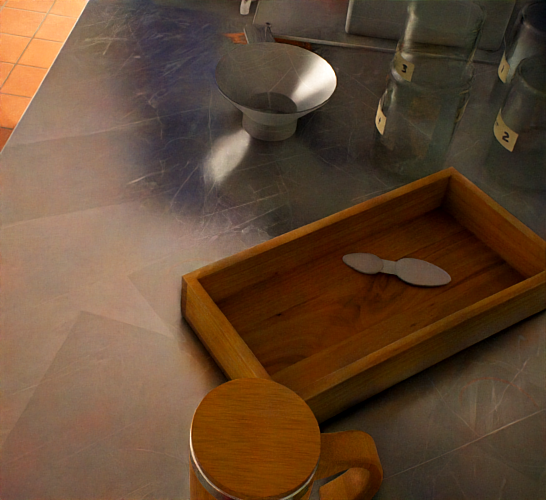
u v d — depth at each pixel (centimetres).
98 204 85.0
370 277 77.7
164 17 111.7
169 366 70.9
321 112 97.8
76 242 81.0
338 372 64.8
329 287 76.6
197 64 104.0
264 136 93.2
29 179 87.4
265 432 49.7
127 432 66.3
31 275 77.7
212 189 87.3
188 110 97.1
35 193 85.8
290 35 108.5
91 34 108.0
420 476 64.8
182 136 93.6
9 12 277.0
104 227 82.6
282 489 47.2
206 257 80.2
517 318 74.9
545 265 75.9
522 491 64.4
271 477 47.7
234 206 85.6
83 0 284.8
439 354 71.0
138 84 100.5
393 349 66.7
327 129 95.5
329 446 51.5
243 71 95.3
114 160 90.1
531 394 70.6
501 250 80.0
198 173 89.1
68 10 279.7
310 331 72.8
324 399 64.6
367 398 68.9
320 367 70.2
